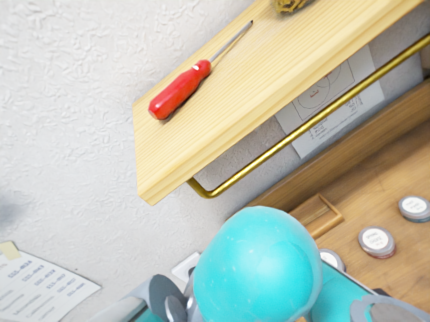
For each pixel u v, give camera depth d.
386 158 0.626
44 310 0.647
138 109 0.424
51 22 0.388
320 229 0.580
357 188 0.617
